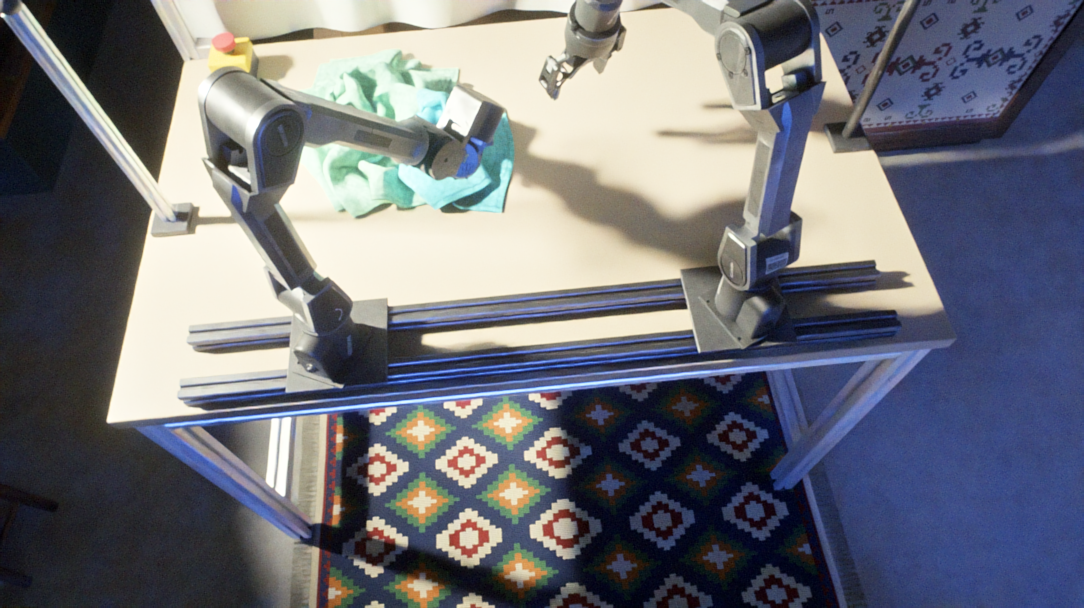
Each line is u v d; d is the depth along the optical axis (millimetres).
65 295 2067
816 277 1041
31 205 2241
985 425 1785
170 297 1095
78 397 1903
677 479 1738
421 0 1341
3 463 1817
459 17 1380
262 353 1042
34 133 2200
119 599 1643
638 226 1134
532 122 1254
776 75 1293
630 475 1746
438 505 1724
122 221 2197
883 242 1104
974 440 1766
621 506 1709
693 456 1765
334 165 1160
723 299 977
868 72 1894
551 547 1667
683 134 1229
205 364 1036
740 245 855
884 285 1066
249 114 631
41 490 1778
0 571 1581
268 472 1554
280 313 1075
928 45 1833
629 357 1006
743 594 1602
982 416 1797
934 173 2190
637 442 1788
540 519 1700
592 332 1042
